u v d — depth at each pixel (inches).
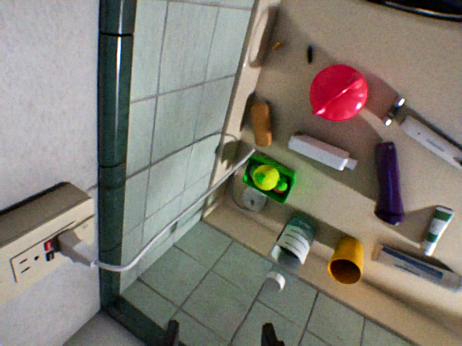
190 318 21.03
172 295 22.17
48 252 11.30
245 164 28.62
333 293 25.38
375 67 20.29
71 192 12.20
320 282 26.05
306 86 23.04
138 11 11.29
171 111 16.40
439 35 17.92
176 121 17.31
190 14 14.09
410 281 25.16
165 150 17.69
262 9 19.53
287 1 21.29
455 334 24.89
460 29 17.46
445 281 22.30
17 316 13.50
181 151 19.54
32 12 8.43
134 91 13.15
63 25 9.35
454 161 19.29
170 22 13.15
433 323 25.13
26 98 9.37
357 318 24.29
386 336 23.44
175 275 23.65
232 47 19.27
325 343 21.79
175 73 15.18
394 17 18.61
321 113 20.88
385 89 20.52
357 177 23.92
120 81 11.88
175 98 16.17
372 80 20.70
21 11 8.22
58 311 16.07
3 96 8.74
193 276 23.97
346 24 20.09
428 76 18.97
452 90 18.65
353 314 24.54
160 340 7.87
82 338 18.42
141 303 21.06
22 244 10.06
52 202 11.49
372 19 19.23
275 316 22.76
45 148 10.88
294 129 24.86
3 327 13.16
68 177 12.54
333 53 21.23
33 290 13.60
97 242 16.55
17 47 8.48
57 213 11.15
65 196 11.93
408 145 21.20
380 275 26.35
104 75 11.39
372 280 26.94
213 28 16.35
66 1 9.09
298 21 21.49
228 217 30.17
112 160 13.72
